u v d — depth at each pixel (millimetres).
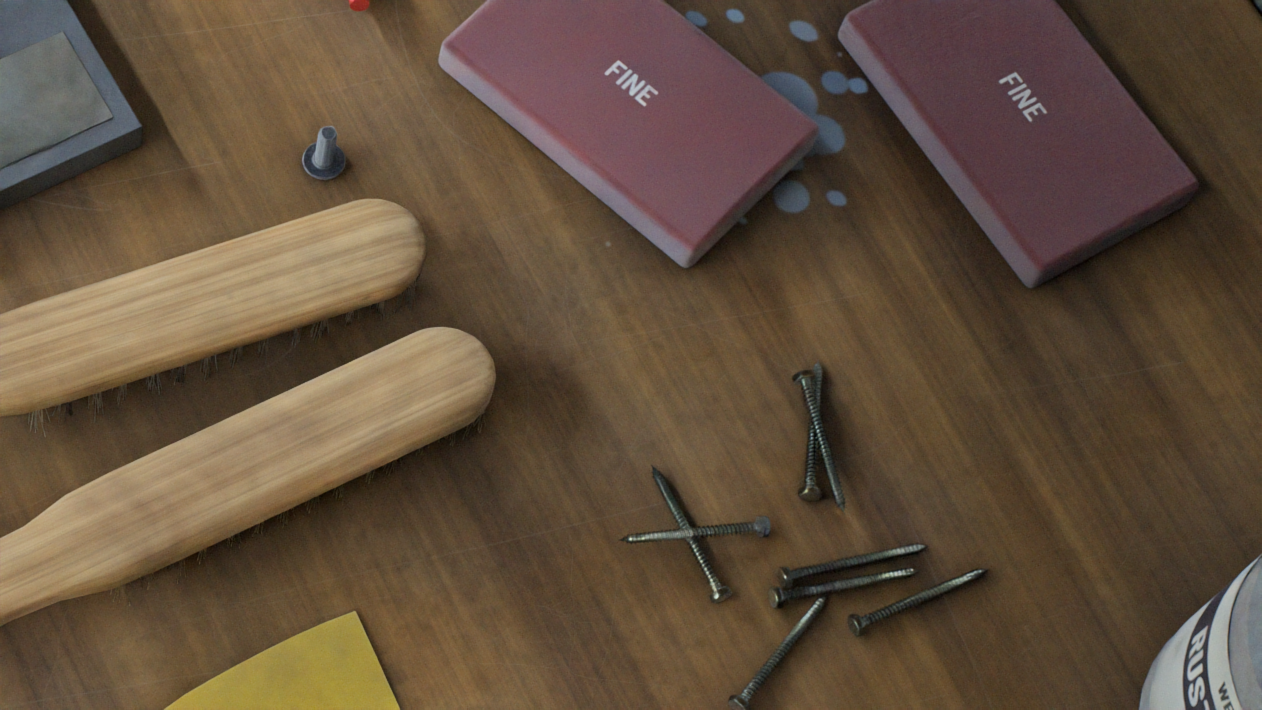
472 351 888
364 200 909
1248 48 974
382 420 878
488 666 890
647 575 902
